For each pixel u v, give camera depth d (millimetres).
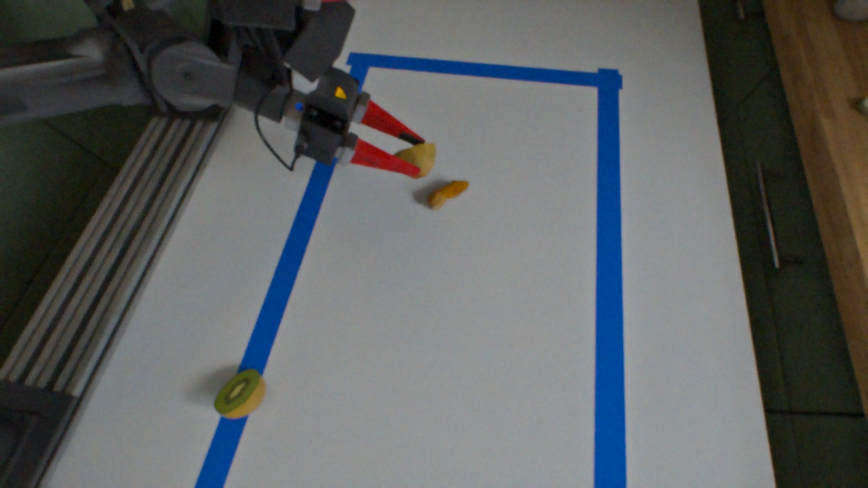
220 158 620
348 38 721
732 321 467
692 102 609
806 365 516
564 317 481
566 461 416
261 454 438
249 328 500
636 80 635
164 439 450
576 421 432
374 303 504
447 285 508
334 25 301
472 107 632
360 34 724
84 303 496
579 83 639
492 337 476
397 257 529
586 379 449
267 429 448
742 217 687
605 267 504
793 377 534
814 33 573
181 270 541
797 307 544
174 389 473
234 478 429
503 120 617
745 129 715
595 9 713
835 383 473
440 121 624
